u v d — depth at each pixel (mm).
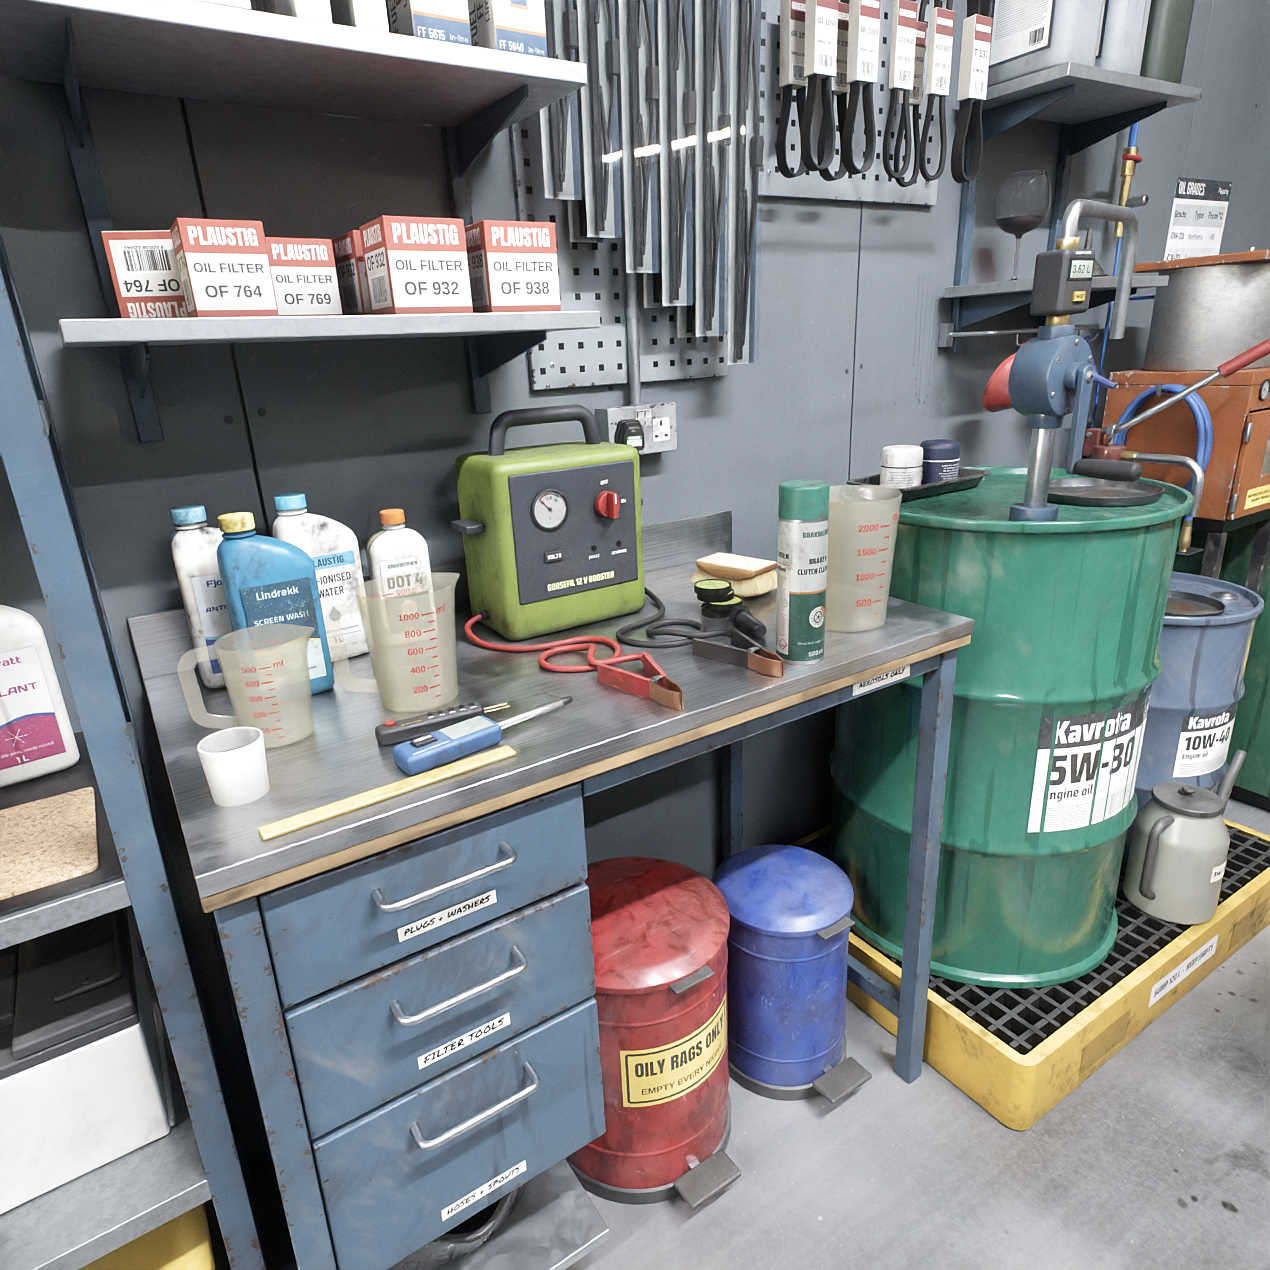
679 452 1587
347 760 906
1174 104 1808
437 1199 985
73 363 1049
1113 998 1523
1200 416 1885
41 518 676
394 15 976
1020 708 1376
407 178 1205
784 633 1105
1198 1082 1525
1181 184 2262
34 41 837
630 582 1318
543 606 1242
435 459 1330
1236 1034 1622
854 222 1681
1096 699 1366
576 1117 1080
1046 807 1436
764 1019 1474
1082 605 1317
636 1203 1348
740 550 1736
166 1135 962
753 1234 1298
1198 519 1985
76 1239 856
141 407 1081
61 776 980
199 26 813
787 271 1620
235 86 988
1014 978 1548
